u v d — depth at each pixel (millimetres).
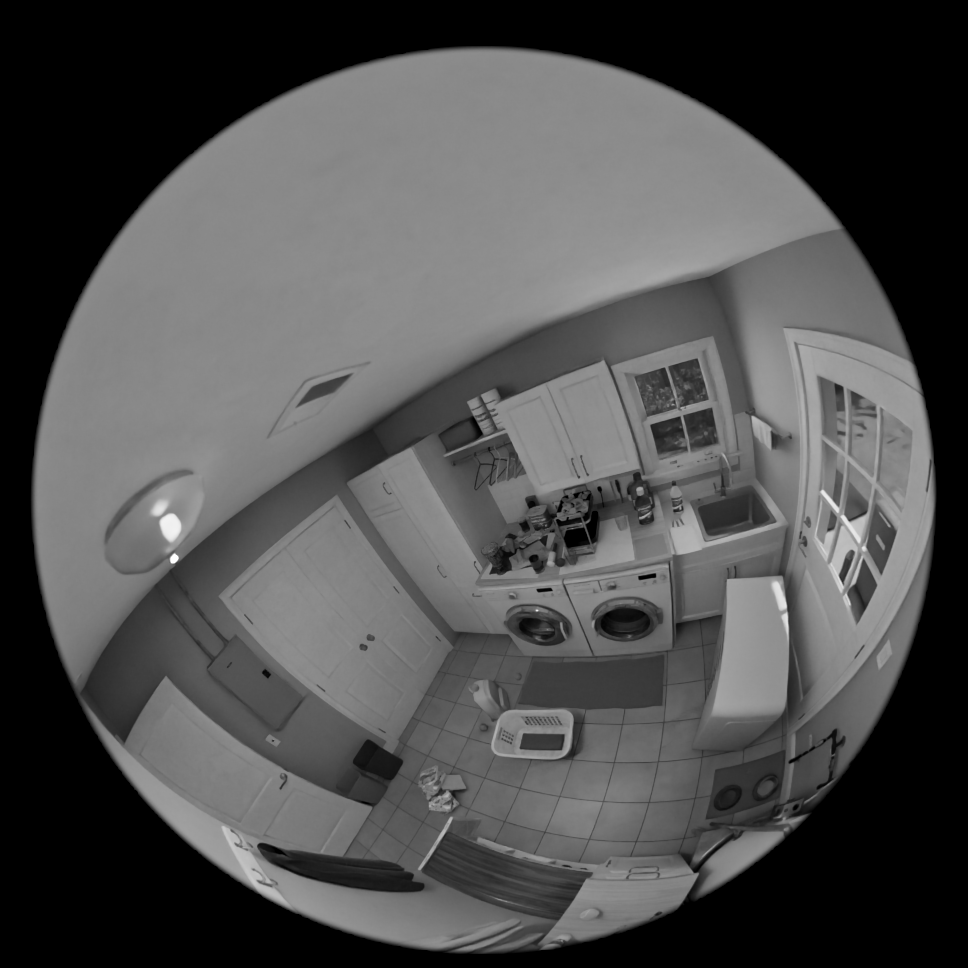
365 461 2633
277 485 1837
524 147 101
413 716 2262
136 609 654
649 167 116
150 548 242
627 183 163
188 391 190
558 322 1558
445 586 2635
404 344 638
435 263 302
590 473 1689
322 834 776
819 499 677
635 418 1789
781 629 702
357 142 54
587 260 492
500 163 123
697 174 97
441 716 2168
